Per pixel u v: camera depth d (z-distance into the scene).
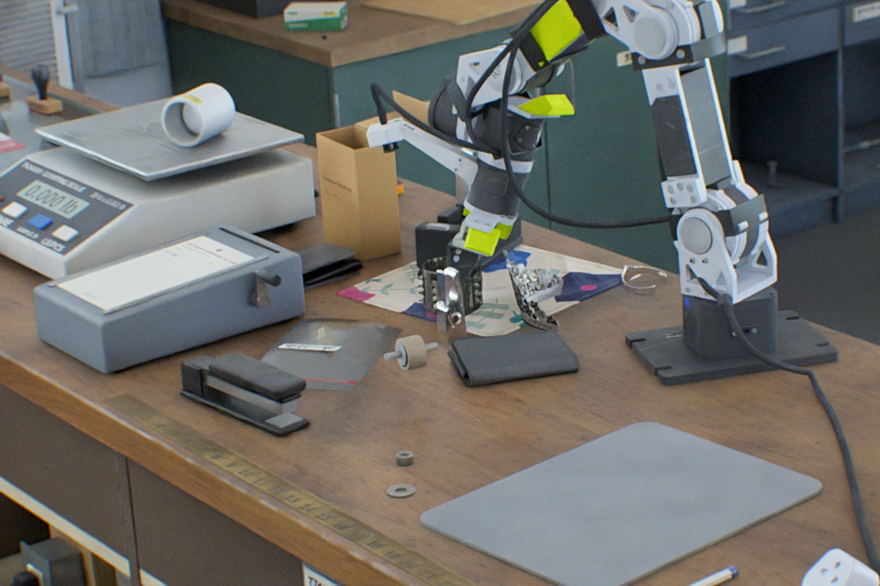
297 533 2.117
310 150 3.179
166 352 2.489
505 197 2.524
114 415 2.362
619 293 2.606
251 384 2.298
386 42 4.444
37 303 2.545
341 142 2.796
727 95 5.009
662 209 4.976
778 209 5.528
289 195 2.841
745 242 2.364
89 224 2.730
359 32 4.495
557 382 2.378
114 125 2.923
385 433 2.283
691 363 2.380
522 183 2.532
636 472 2.160
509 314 2.562
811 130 5.659
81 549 2.824
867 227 5.625
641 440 2.226
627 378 2.378
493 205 2.525
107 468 2.471
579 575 1.976
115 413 2.366
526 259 2.724
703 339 2.384
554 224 4.810
